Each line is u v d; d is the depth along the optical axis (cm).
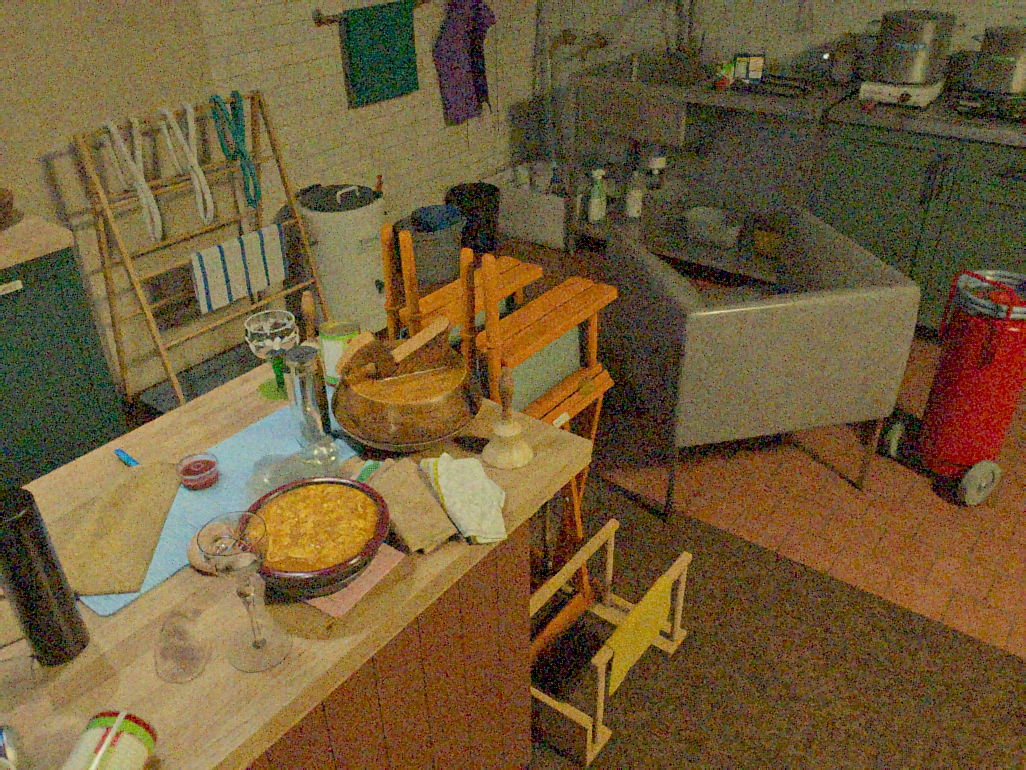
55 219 286.0
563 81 467.0
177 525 122.5
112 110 290.0
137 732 86.7
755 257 390.8
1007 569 239.1
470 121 438.8
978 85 312.1
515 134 472.2
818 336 231.0
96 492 130.2
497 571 150.9
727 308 222.3
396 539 119.1
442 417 130.4
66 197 286.7
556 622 218.2
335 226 332.2
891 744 193.0
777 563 243.3
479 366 163.5
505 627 160.3
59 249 225.8
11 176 270.8
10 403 231.0
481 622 152.0
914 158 318.2
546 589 195.3
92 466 135.9
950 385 254.4
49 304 231.1
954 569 239.5
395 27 367.6
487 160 459.7
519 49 452.2
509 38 443.0
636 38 429.7
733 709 201.9
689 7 399.7
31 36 262.9
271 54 332.7
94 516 118.6
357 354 129.5
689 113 370.8
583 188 472.1
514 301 197.6
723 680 209.1
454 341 188.1
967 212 314.9
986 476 258.9
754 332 226.2
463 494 120.6
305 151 360.5
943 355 256.2
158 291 325.4
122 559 116.1
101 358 247.4
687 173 444.5
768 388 236.3
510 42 444.6
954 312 249.5
